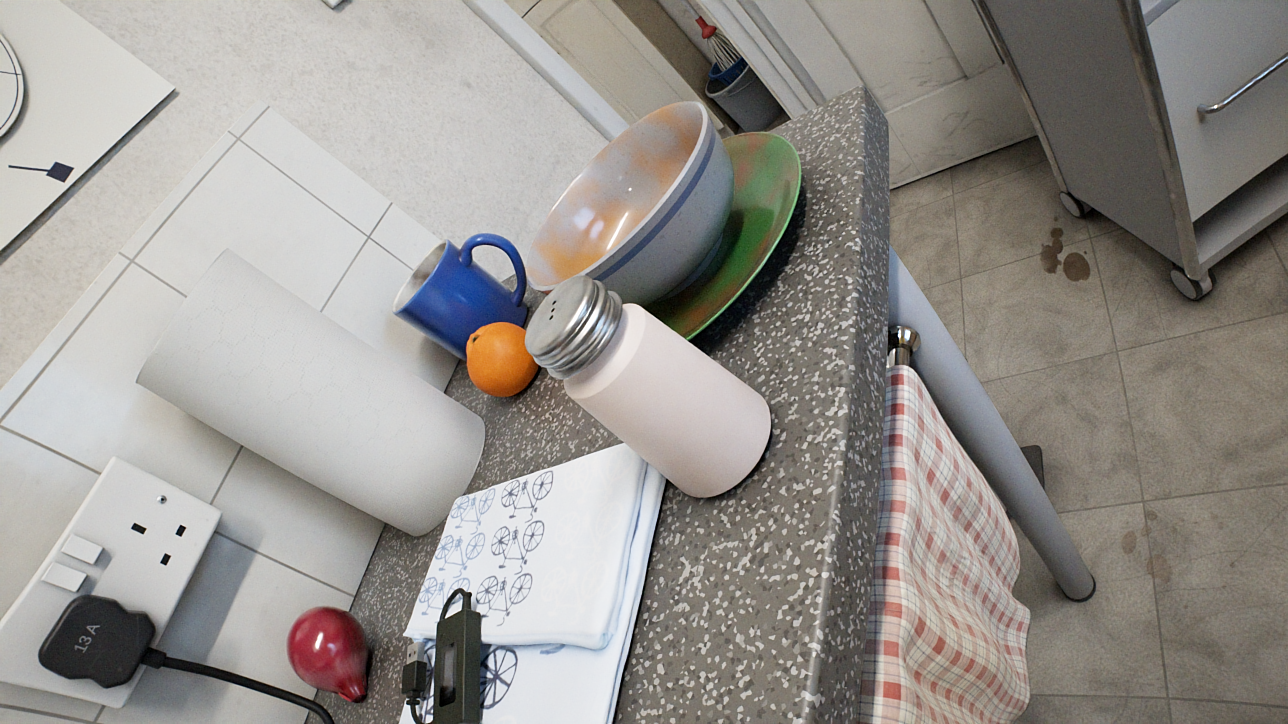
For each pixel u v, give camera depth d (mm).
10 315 363
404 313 507
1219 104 698
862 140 360
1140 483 903
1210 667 711
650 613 270
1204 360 919
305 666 382
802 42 1447
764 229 358
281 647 443
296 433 391
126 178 433
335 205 560
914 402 447
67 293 391
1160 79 691
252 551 446
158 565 370
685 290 387
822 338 292
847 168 352
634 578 277
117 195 426
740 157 422
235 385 363
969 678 414
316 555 482
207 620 409
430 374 599
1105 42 727
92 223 410
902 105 1521
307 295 524
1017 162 1463
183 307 339
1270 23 660
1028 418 1112
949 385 524
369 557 514
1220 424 854
